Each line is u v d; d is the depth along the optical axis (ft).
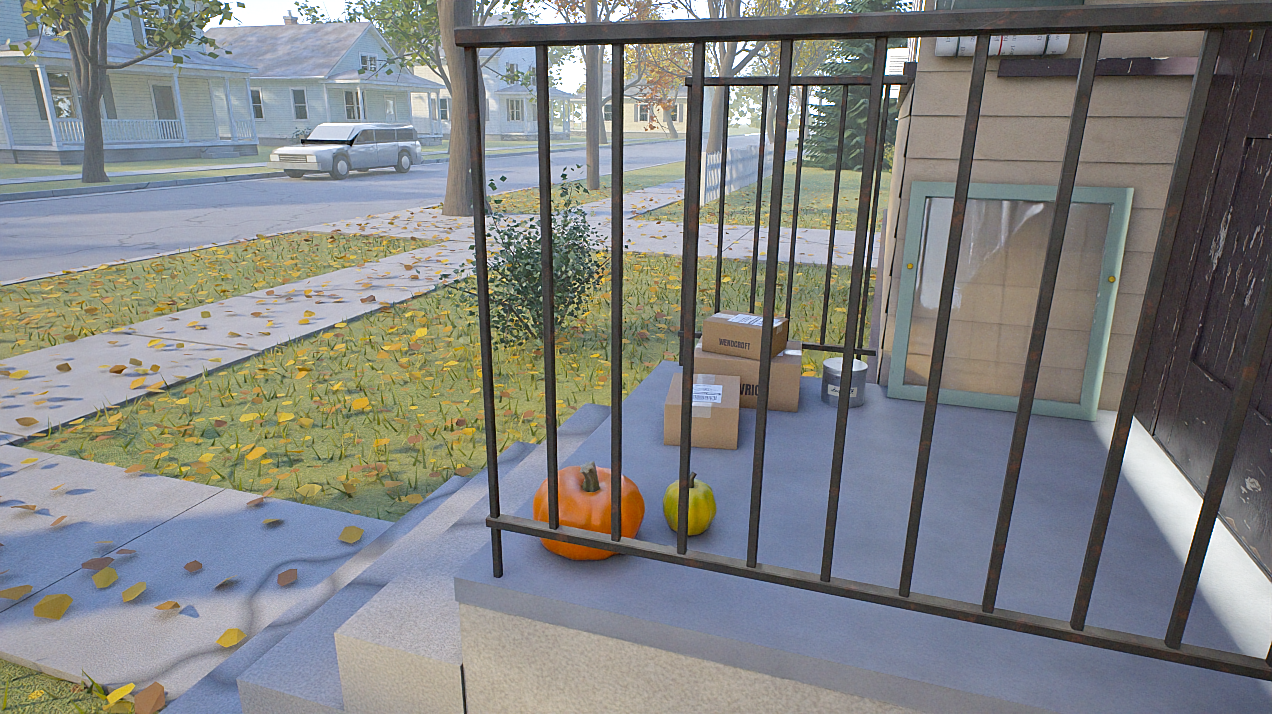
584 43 3.196
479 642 4.361
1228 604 4.074
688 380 3.513
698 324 18.624
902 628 3.858
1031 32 2.673
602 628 4.017
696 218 3.278
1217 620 3.941
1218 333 5.327
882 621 3.910
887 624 3.887
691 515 4.544
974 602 4.072
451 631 4.751
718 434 5.907
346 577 7.409
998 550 3.270
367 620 4.848
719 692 3.905
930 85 6.529
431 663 4.524
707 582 4.228
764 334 3.329
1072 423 6.516
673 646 3.899
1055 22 2.616
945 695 3.474
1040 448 6.009
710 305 20.847
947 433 6.284
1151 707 3.349
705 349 6.906
